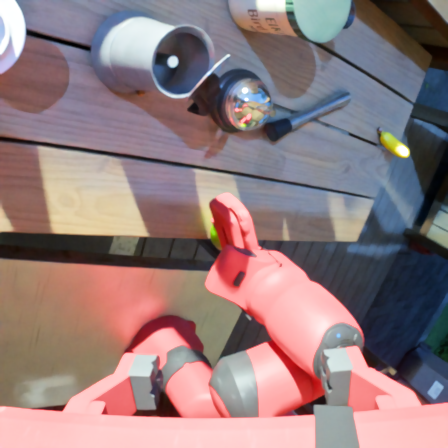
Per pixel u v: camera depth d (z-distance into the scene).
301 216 0.802
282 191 0.734
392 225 2.948
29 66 0.402
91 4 0.407
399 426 0.092
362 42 0.675
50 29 0.395
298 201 0.774
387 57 0.734
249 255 0.476
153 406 0.142
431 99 2.487
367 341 3.853
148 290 0.789
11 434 0.097
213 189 0.638
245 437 0.095
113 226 0.563
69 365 0.759
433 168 2.951
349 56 0.673
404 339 4.692
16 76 0.399
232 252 0.468
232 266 0.471
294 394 0.431
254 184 0.684
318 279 2.651
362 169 0.855
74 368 0.770
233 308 0.977
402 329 4.421
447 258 2.814
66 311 0.697
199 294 0.881
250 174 0.671
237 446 0.092
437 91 2.488
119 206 0.553
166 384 0.740
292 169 0.723
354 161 0.823
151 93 0.503
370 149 0.839
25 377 0.708
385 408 0.109
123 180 0.538
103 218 0.547
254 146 0.645
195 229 0.655
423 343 5.278
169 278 0.806
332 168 0.790
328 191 0.821
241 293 0.483
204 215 0.652
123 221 0.569
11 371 0.682
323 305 0.400
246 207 0.699
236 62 0.551
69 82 0.436
